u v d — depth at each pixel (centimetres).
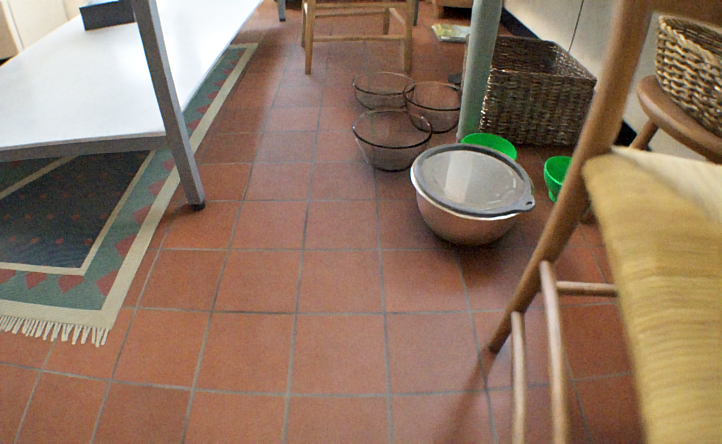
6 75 121.5
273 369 68.0
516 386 50.5
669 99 60.4
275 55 174.0
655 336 22.4
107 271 82.4
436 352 70.6
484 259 86.7
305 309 77.4
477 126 111.0
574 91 106.7
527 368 67.6
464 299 79.1
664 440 17.8
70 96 99.6
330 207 98.8
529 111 112.0
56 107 95.0
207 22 143.4
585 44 135.3
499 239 91.1
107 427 57.9
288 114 132.7
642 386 21.3
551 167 102.9
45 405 59.1
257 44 186.2
